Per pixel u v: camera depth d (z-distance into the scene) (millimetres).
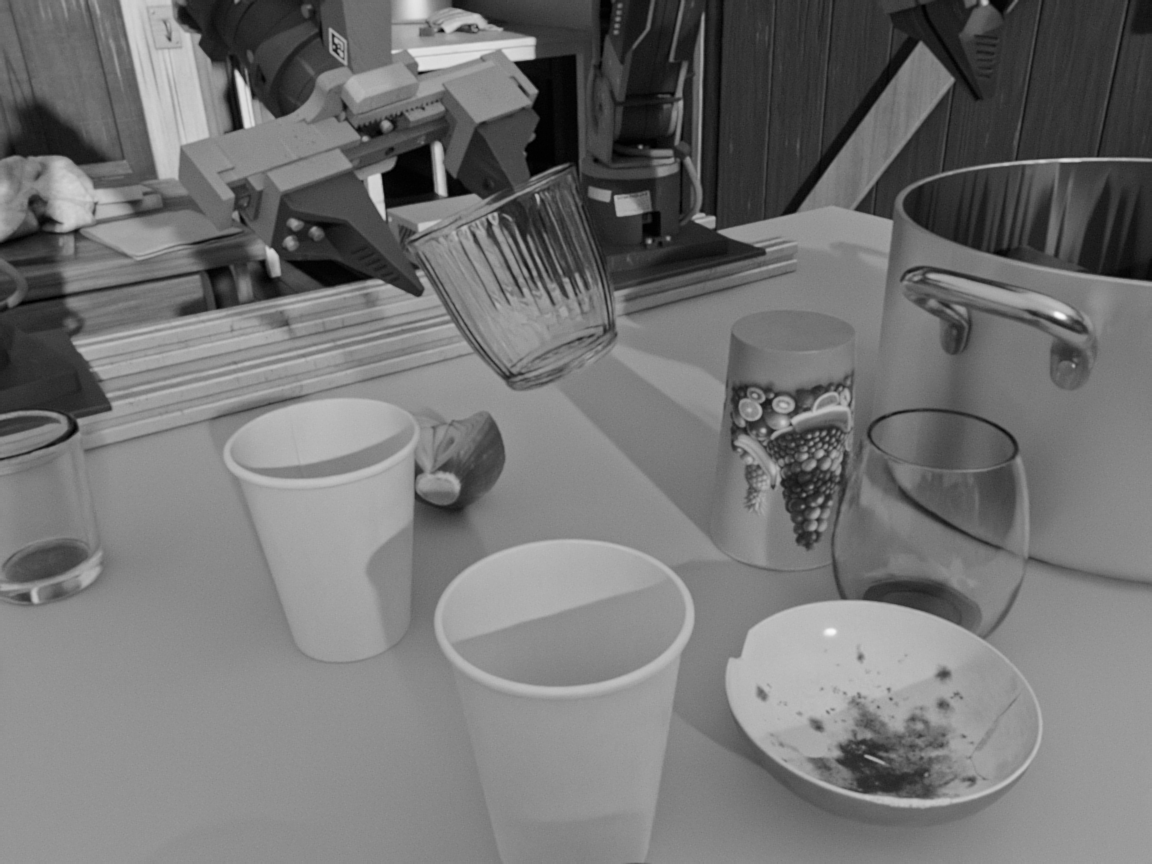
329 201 454
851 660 468
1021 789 426
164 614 552
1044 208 733
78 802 435
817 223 1212
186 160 449
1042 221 737
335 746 459
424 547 603
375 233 461
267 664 511
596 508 637
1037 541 557
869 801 367
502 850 389
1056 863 393
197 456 718
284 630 536
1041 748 446
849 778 421
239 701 488
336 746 459
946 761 423
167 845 413
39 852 413
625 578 396
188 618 548
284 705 484
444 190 4296
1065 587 550
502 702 333
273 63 485
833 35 1971
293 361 790
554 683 419
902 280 524
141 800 435
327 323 930
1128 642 508
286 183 446
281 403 794
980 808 374
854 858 397
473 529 619
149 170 1699
